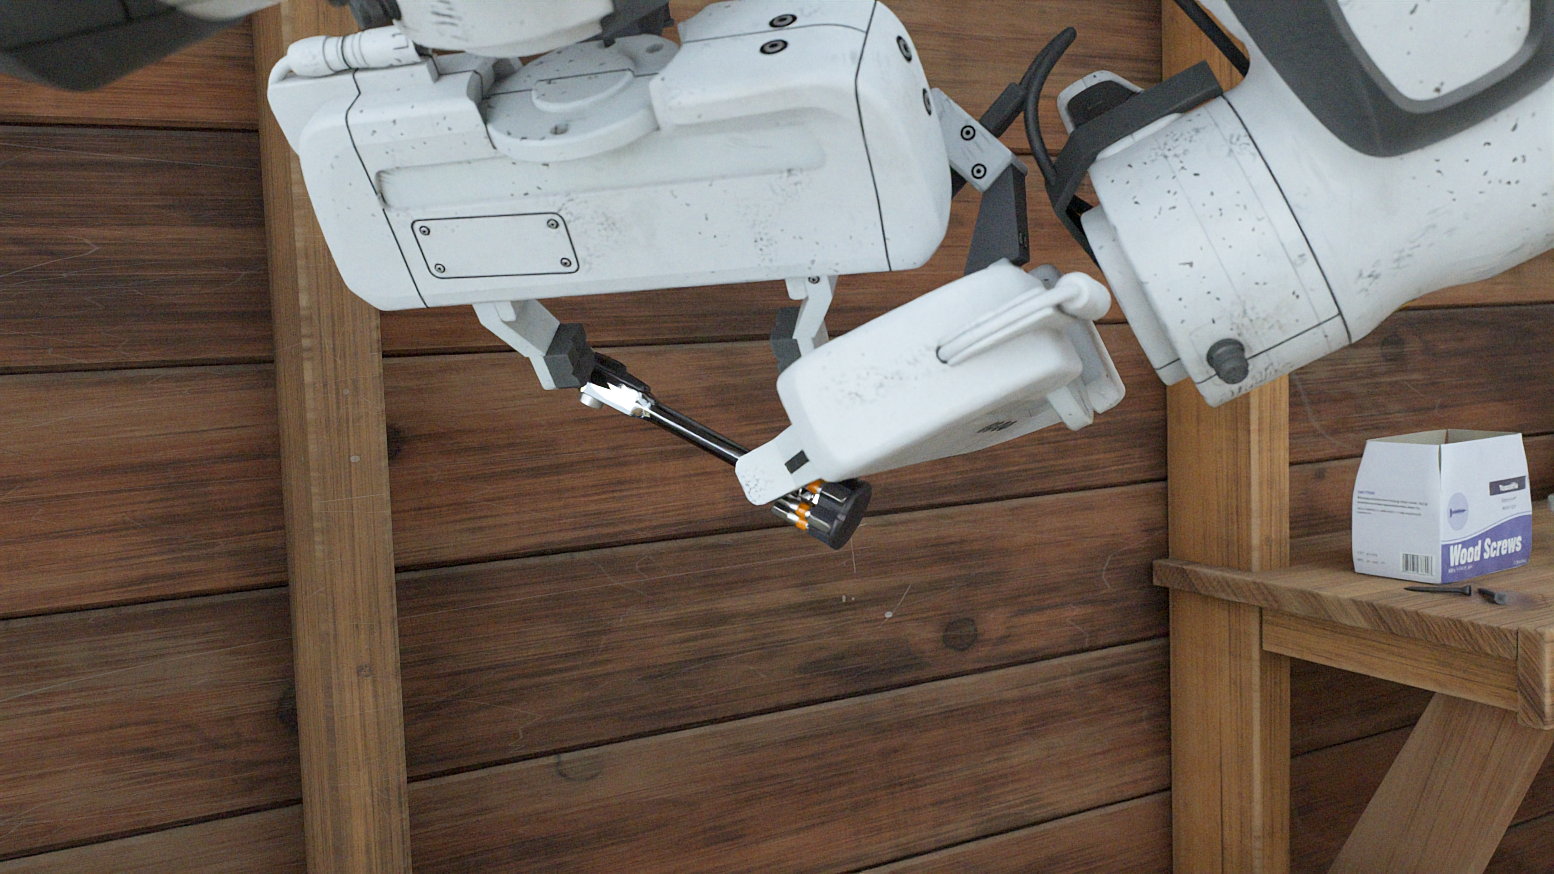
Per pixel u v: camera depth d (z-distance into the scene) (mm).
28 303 702
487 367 819
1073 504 1043
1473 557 963
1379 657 931
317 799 737
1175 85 447
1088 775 1065
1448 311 1241
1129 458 1067
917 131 398
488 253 445
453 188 433
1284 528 1025
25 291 701
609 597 865
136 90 720
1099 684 1065
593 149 396
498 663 832
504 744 837
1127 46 1042
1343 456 1185
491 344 819
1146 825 1097
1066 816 1063
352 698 703
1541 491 1322
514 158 421
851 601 951
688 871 902
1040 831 1045
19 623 709
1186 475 1066
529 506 836
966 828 1011
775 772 930
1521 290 1290
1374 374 1197
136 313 726
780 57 383
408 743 809
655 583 879
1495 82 363
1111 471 1059
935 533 982
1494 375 1276
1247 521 1016
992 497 1006
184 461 742
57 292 708
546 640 846
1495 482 976
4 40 240
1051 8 1006
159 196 729
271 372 761
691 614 893
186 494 743
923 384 382
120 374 726
